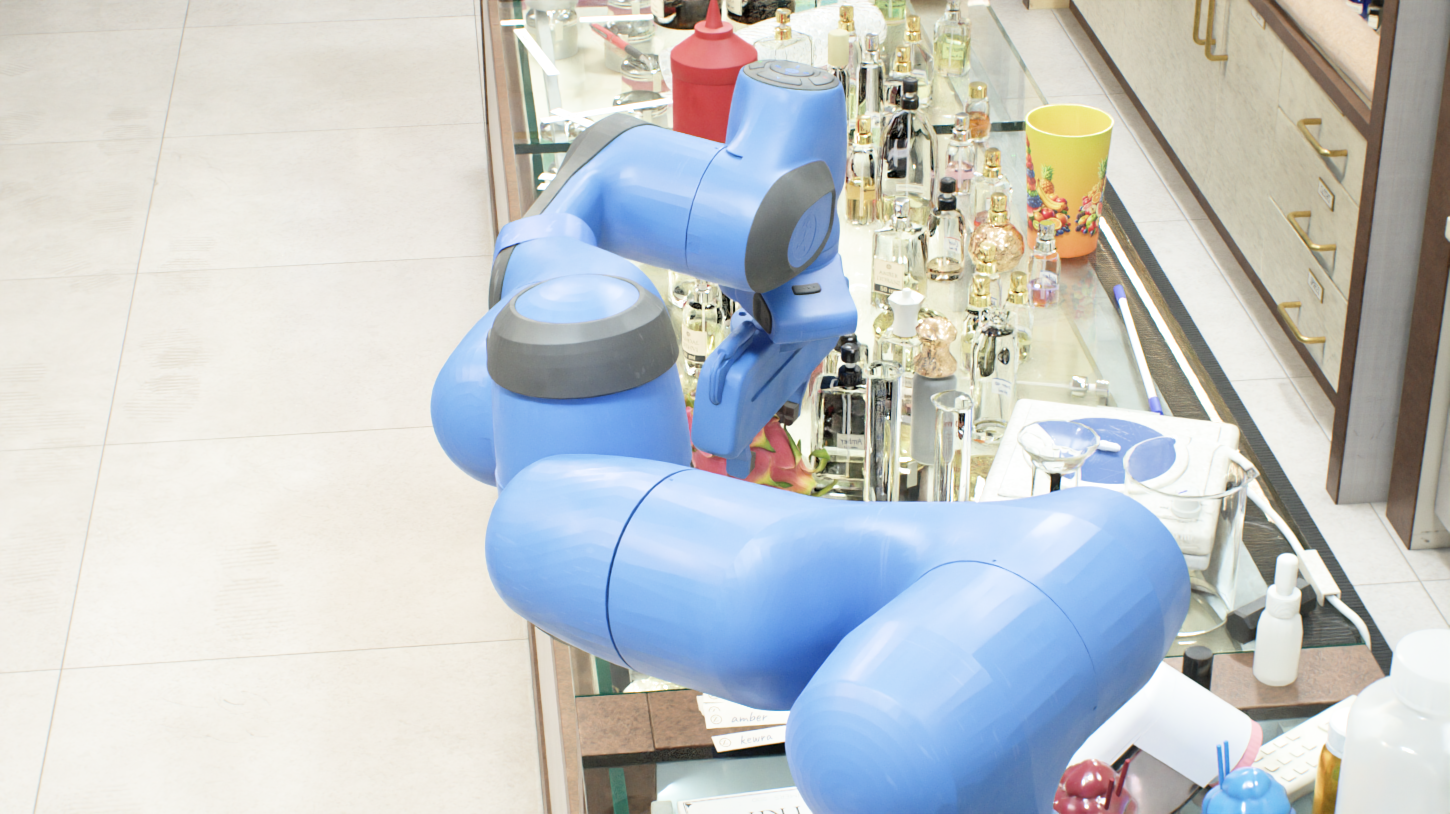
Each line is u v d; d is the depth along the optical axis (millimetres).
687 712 1833
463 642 3481
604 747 1797
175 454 3927
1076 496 1306
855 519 1302
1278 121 4084
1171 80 4675
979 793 1172
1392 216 3571
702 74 2406
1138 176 4819
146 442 3959
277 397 4083
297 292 4409
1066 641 1219
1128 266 4475
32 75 5286
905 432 2482
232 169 4865
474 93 5191
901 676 1171
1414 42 3452
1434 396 3559
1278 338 4245
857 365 2059
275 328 4292
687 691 1855
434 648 3468
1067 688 1212
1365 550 3674
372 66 5322
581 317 1433
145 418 4025
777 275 1826
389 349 4224
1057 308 2482
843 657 1196
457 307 4357
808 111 1848
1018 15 5566
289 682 3401
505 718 3328
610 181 1826
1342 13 3757
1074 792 1621
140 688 3390
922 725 1157
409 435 3975
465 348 1563
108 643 3482
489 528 1395
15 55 5385
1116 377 2292
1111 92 5181
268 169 4864
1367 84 3593
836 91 1865
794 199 1811
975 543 1266
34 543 3705
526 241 1709
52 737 3296
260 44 5434
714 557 1300
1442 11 3435
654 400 1451
